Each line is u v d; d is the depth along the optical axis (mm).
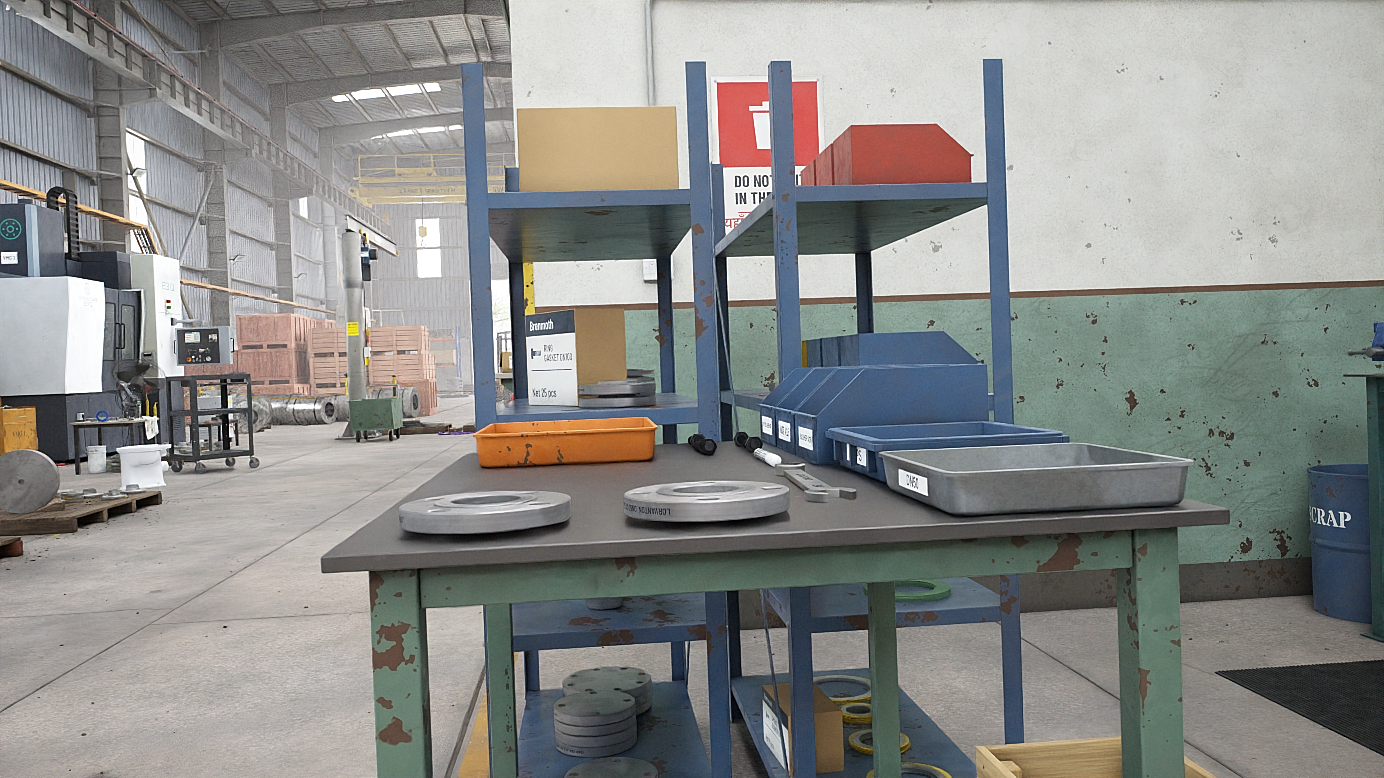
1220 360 4107
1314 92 4130
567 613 2073
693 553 899
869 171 2031
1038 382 4036
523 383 2894
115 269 15421
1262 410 4126
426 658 901
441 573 879
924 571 919
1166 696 937
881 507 990
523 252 2632
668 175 2013
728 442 1847
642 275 3884
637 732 2540
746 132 3911
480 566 882
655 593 897
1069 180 4038
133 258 15346
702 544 865
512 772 1775
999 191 1989
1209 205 4094
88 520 7661
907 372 1408
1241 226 4108
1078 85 4037
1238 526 4122
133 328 15266
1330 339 4150
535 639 1919
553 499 950
